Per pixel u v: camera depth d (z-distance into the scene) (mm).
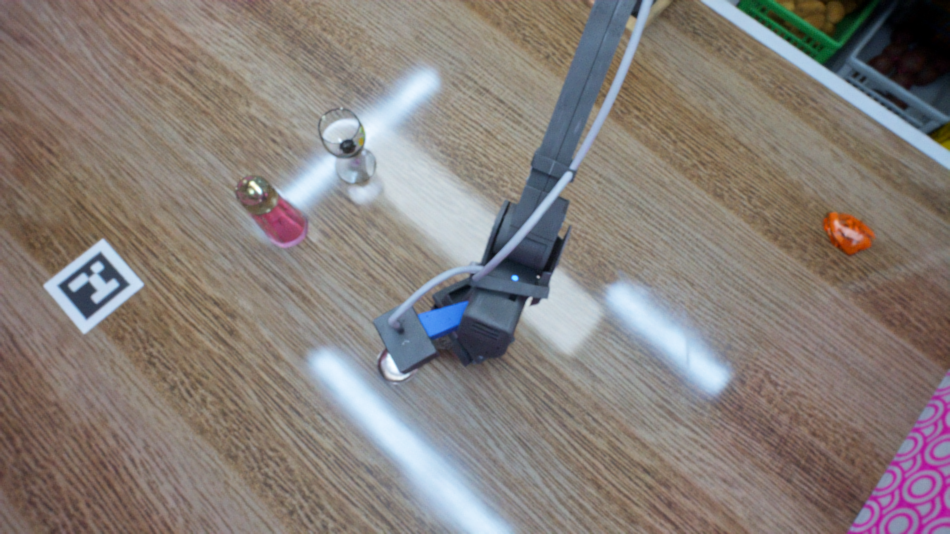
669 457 680
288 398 691
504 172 792
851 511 667
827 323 736
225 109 813
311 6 872
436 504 658
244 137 799
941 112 1409
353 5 874
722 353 721
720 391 706
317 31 858
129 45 842
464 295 671
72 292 725
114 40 844
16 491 652
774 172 802
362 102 822
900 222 783
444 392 698
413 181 785
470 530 651
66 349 703
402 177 786
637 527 656
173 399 687
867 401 706
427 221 767
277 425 681
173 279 734
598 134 814
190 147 793
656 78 846
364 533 647
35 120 800
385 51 850
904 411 704
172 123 803
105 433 674
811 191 794
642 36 869
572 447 681
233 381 696
